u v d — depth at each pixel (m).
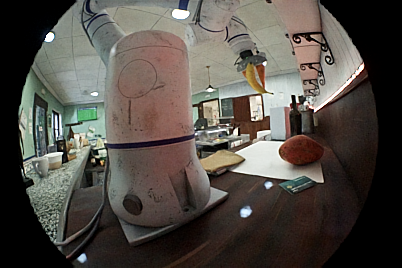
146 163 0.154
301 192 0.184
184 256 0.102
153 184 0.152
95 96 3.755
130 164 0.151
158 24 1.275
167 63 0.160
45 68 0.851
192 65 2.890
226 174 0.351
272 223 0.135
